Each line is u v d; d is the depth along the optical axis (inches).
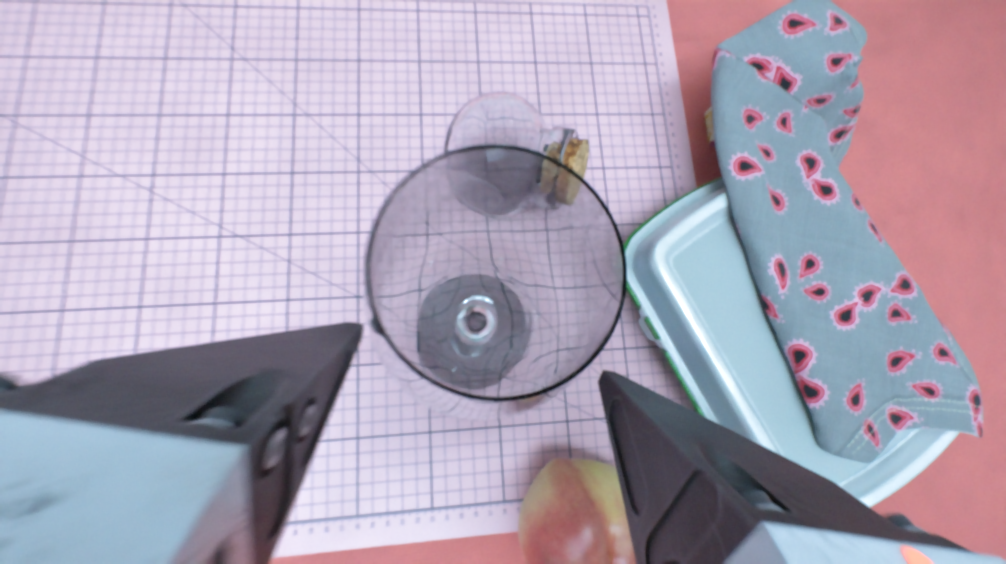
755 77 10.59
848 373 10.12
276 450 2.41
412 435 11.57
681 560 2.97
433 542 11.20
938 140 15.36
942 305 14.04
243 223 12.27
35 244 11.62
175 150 12.50
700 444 3.36
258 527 2.45
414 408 11.71
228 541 2.04
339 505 11.06
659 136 14.16
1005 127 15.78
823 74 10.53
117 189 12.12
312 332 3.91
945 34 16.40
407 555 11.08
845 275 10.54
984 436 13.27
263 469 2.30
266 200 12.47
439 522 11.20
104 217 11.93
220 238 12.12
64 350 11.16
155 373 2.56
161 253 11.89
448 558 11.16
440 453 11.54
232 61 13.23
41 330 11.21
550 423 11.98
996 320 14.13
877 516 2.83
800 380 10.12
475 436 11.72
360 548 11.01
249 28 13.51
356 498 11.13
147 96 12.75
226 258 12.03
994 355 13.86
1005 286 14.42
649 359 12.62
